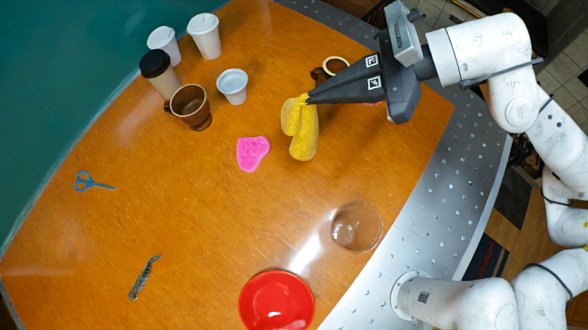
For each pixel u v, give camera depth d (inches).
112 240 21.28
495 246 54.61
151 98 27.08
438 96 28.14
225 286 20.57
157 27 26.89
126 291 19.62
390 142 25.73
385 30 13.41
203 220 22.55
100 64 22.90
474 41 9.13
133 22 23.35
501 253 53.88
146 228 21.97
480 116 27.54
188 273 20.78
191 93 23.66
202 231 22.19
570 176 10.15
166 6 25.79
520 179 61.57
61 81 19.33
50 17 14.37
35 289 18.17
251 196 23.48
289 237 22.30
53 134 21.53
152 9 24.38
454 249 22.00
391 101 11.90
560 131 10.26
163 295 19.86
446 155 25.47
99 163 24.09
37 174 21.42
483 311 9.61
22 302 17.28
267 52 29.51
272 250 21.86
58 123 21.55
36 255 19.63
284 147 25.23
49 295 18.22
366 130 26.12
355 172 24.53
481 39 8.91
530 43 7.81
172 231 22.04
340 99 14.63
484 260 53.42
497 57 8.87
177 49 27.31
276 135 25.65
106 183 23.32
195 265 21.08
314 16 32.24
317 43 30.24
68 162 23.97
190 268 20.95
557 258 10.57
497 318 9.05
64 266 19.68
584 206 58.49
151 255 21.10
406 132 26.21
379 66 13.21
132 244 21.32
